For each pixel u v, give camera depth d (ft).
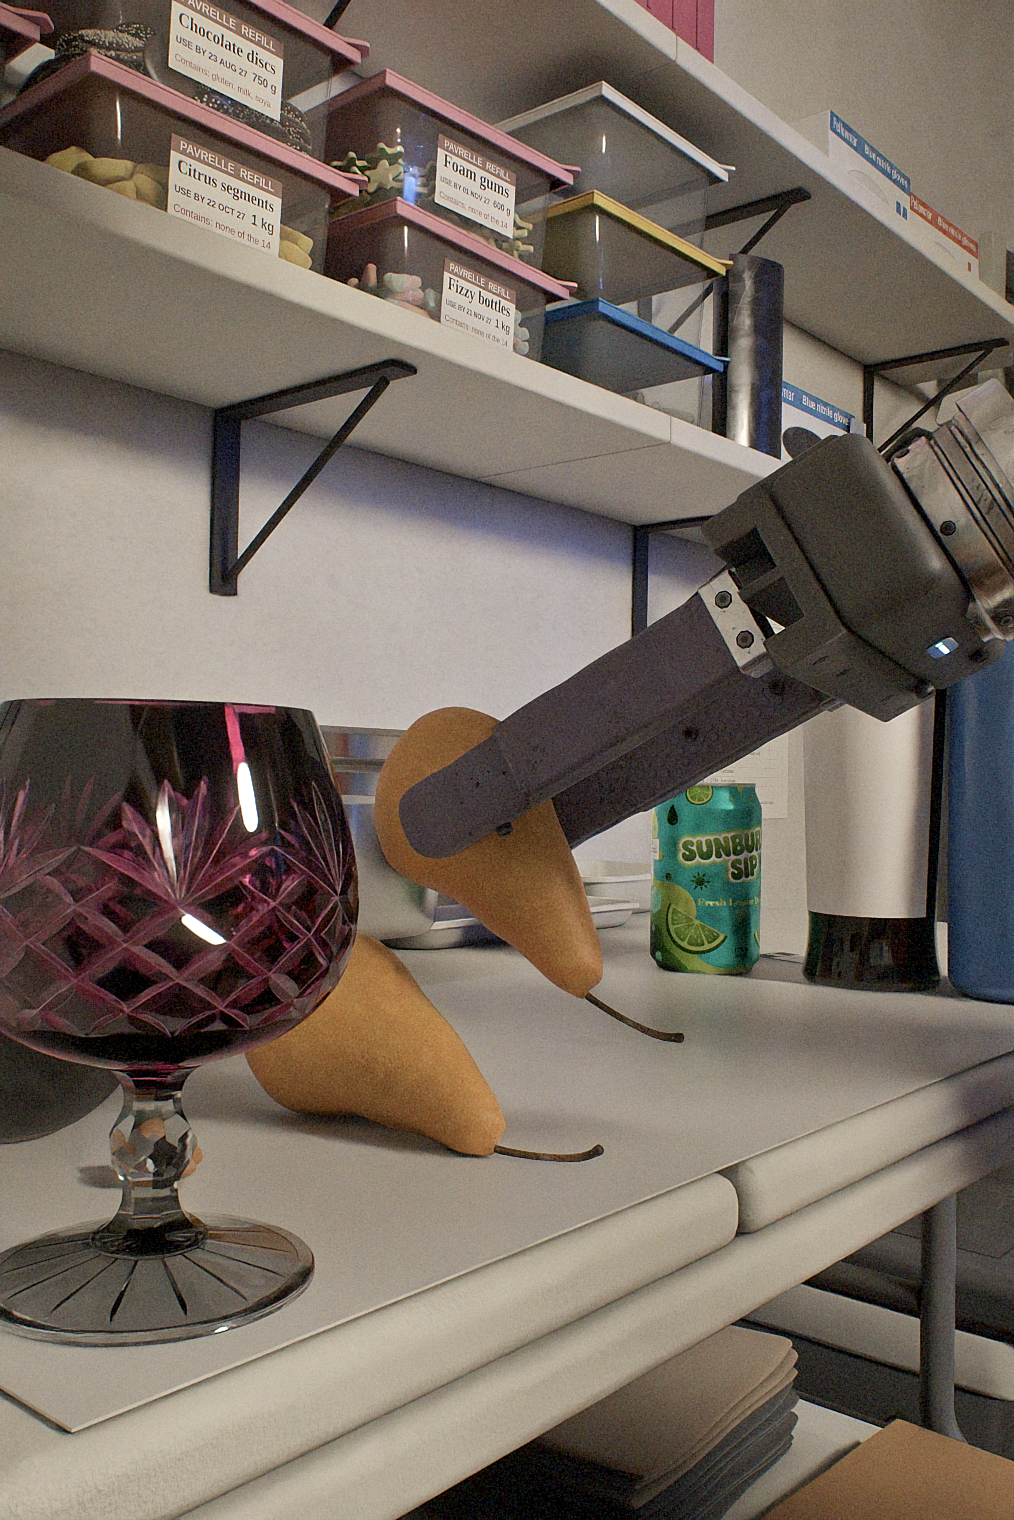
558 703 1.248
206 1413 0.788
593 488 4.254
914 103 6.781
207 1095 1.513
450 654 4.109
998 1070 1.786
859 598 1.068
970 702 2.308
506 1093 1.548
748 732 1.433
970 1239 4.081
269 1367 0.835
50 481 3.066
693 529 4.907
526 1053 1.778
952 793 2.358
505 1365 1.006
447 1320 0.943
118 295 2.615
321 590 3.703
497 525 4.280
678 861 2.556
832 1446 2.914
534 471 4.035
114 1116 1.413
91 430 3.147
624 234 3.877
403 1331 0.913
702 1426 2.532
